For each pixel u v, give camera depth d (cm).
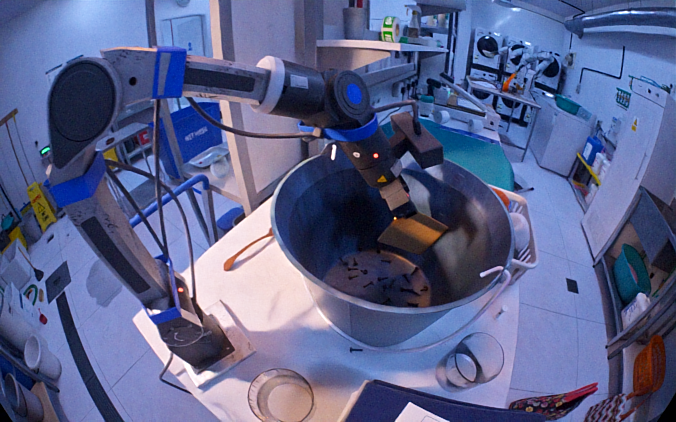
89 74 8.6
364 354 34.9
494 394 25.3
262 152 68.0
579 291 114.8
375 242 52.6
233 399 27.0
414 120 28.0
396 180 32.0
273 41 56.1
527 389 73.3
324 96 24.1
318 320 40.4
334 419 25.7
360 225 50.2
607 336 74.2
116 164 18.6
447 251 41.1
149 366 86.2
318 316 41.1
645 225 68.7
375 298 43.5
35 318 65.5
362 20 57.0
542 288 126.2
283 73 19.9
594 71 201.0
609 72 157.9
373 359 34.1
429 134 28.2
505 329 35.2
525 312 114.5
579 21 173.6
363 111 26.6
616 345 63.5
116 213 17.5
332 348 35.9
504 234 26.4
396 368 32.5
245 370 31.6
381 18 520.9
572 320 98.3
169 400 73.6
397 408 17.8
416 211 37.1
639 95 72.3
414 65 166.2
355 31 58.5
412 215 38.3
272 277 47.9
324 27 57.7
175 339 23.2
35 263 111.7
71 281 114.7
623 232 103.2
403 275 46.7
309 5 51.7
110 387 64.9
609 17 91.7
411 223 41.1
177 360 30.6
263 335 37.4
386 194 31.4
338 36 65.1
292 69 20.7
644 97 66.6
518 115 426.8
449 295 35.2
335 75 24.3
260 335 37.3
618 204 109.7
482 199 33.8
